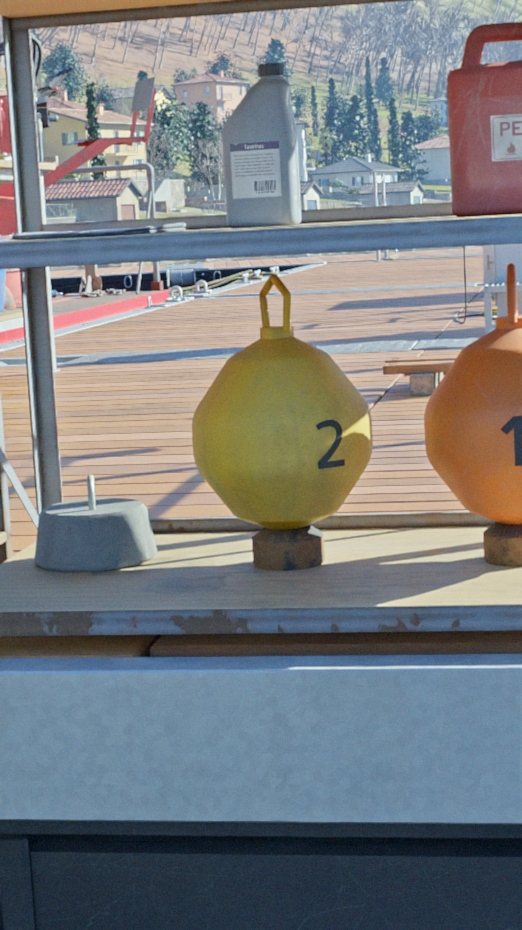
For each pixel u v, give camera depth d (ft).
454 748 6.963
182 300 39.492
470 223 6.891
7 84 8.868
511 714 6.903
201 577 7.948
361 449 7.855
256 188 8.017
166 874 7.677
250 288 44.351
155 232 8.135
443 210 8.649
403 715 6.979
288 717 7.062
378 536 8.710
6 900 7.777
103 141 42.227
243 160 8.015
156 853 7.670
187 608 7.329
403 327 26.847
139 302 43.019
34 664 7.341
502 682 6.891
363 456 7.880
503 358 7.596
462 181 7.644
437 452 7.723
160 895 7.696
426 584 7.543
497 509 7.693
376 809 7.056
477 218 6.885
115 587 7.830
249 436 7.675
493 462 7.516
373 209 8.708
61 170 41.890
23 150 9.008
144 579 7.971
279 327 7.946
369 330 26.568
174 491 11.840
